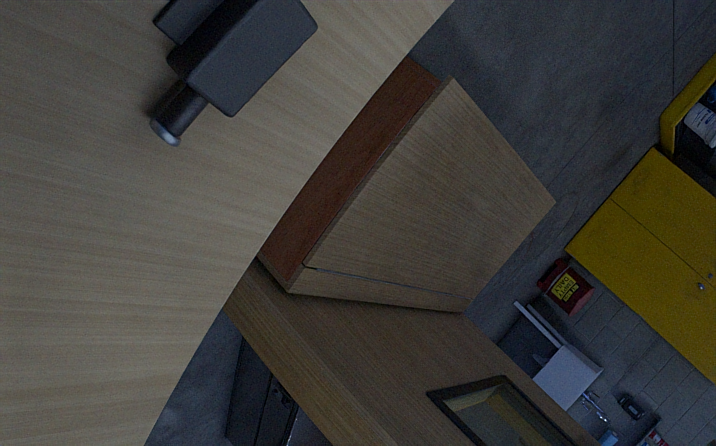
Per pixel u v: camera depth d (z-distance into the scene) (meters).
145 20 0.114
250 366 1.817
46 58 0.097
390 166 1.088
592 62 2.323
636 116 3.340
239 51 0.131
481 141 1.300
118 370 0.198
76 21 0.098
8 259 0.123
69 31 0.098
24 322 0.141
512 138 2.307
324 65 0.179
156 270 0.182
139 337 0.197
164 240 0.176
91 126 0.122
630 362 4.638
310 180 1.106
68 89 0.109
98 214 0.144
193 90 0.133
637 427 4.613
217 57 0.127
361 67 0.195
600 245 4.236
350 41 0.180
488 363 1.879
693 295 4.048
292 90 0.177
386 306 1.581
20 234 0.122
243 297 1.078
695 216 4.048
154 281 0.185
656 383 4.577
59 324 0.156
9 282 0.128
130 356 0.199
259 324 1.065
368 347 1.241
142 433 0.239
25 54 0.092
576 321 4.765
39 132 0.109
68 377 0.174
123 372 0.201
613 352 4.676
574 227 4.132
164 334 0.209
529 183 1.730
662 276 4.110
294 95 0.179
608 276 4.218
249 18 0.126
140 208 0.157
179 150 0.155
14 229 0.119
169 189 0.163
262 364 1.764
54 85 0.104
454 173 1.316
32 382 0.159
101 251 0.154
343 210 1.082
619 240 4.198
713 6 2.887
